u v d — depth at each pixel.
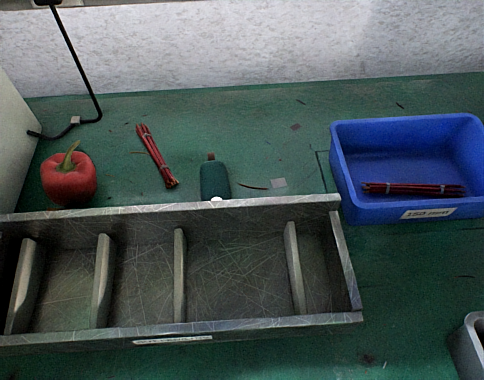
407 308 0.448
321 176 0.568
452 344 0.404
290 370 0.411
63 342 0.379
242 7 0.601
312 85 0.694
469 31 0.666
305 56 0.691
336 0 0.601
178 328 0.381
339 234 0.432
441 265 0.479
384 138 0.561
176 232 0.455
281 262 0.482
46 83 0.707
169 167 0.586
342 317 0.384
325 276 0.470
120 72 0.696
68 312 0.451
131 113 0.661
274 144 0.609
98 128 0.641
